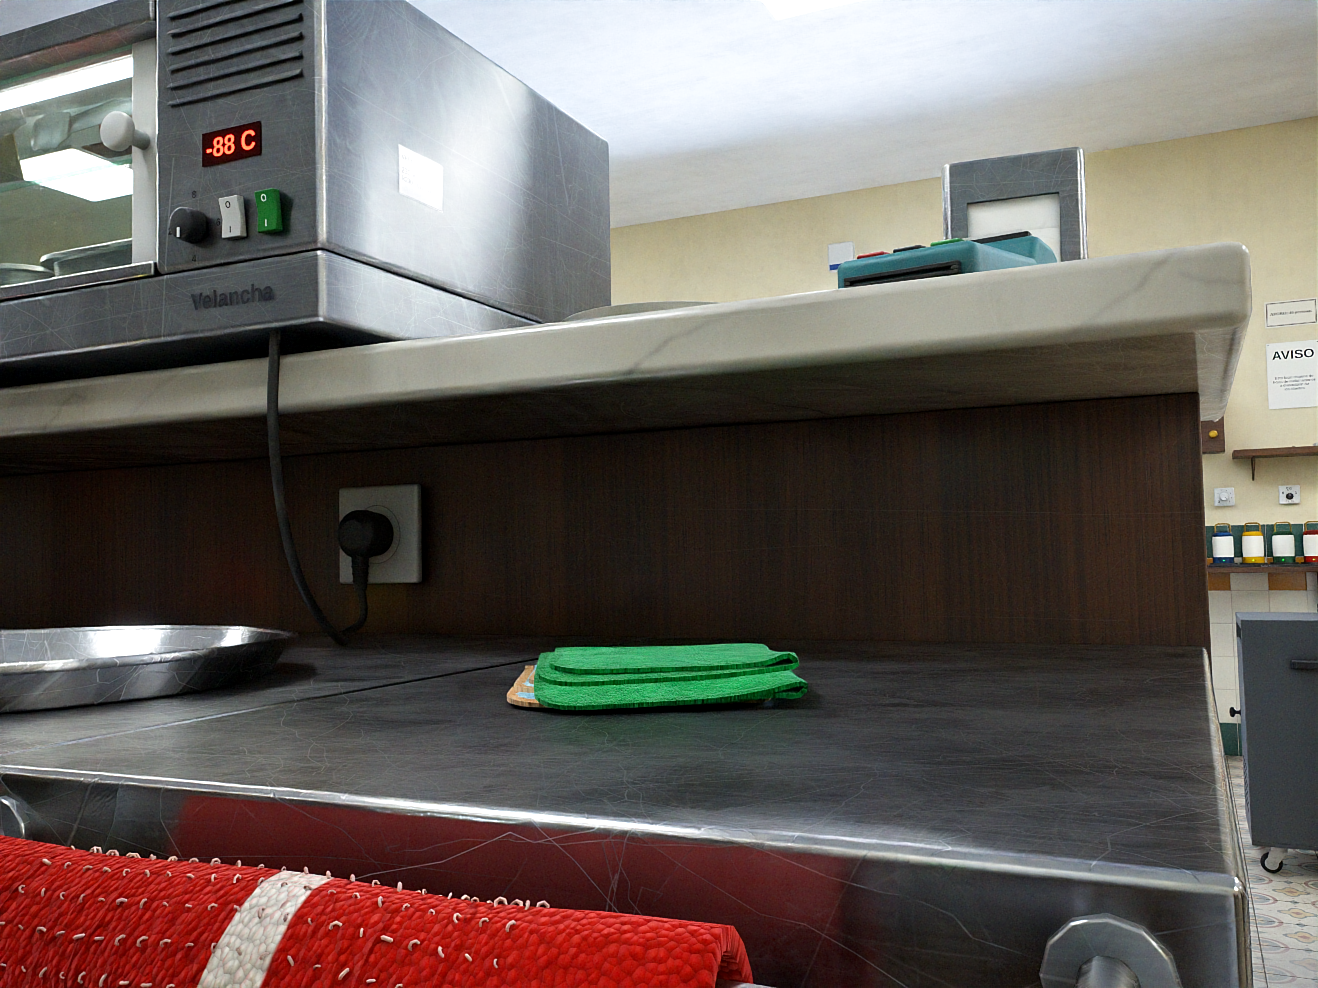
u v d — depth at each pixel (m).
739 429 0.851
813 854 0.250
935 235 5.851
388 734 0.411
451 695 0.524
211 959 0.243
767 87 4.737
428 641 0.870
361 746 0.386
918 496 0.792
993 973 0.233
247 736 0.413
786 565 0.831
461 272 0.840
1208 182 5.323
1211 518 5.261
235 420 0.774
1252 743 3.337
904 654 0.686
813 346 0.589
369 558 0.974
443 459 0.964
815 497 0.824
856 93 4.818
